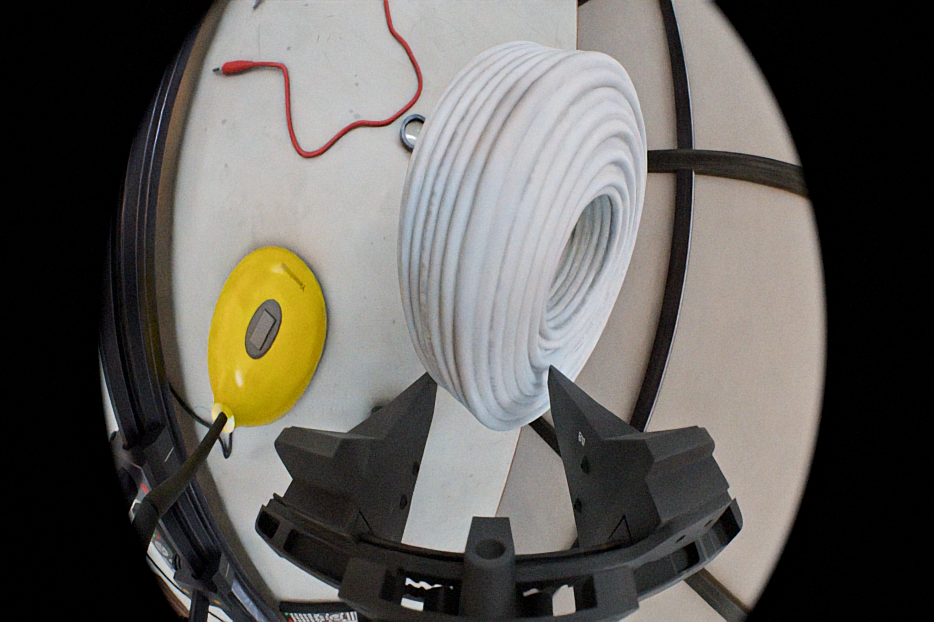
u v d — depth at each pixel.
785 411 0.177
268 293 0.135
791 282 0.170
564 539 0.850
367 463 0.065
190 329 0.121
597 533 0.061
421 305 0.079
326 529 0.053
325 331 0.182
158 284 0.090
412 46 0.152
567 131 0.052
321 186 0.159
